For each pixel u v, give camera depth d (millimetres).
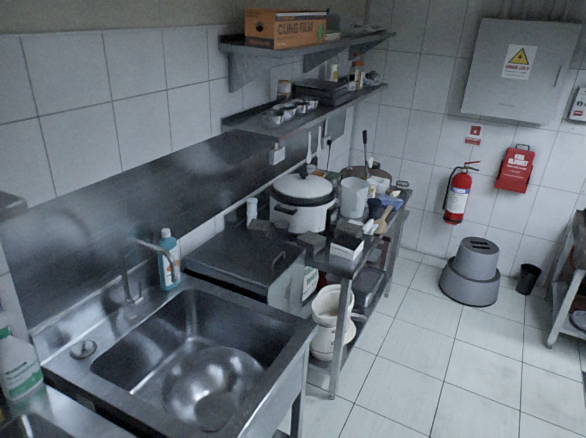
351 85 2624
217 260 1839
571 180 3029
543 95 2787
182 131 1719
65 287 1404
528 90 2813
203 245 1940
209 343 1858
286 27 1723
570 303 2619
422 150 3412
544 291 3355
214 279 1815
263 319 1659
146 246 1388
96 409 1430
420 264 3600
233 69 1874
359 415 2269
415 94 3272
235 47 1752
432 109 3259
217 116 1899
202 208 1970
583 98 2769
